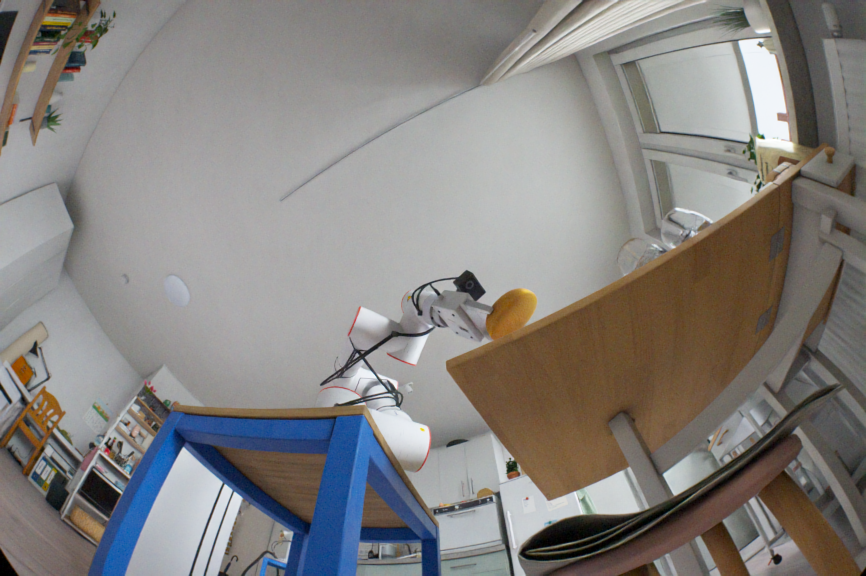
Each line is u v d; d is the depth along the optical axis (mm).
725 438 819
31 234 884
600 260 2143
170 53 1224
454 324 613
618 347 407
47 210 1082
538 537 141
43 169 916
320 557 155
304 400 2725
